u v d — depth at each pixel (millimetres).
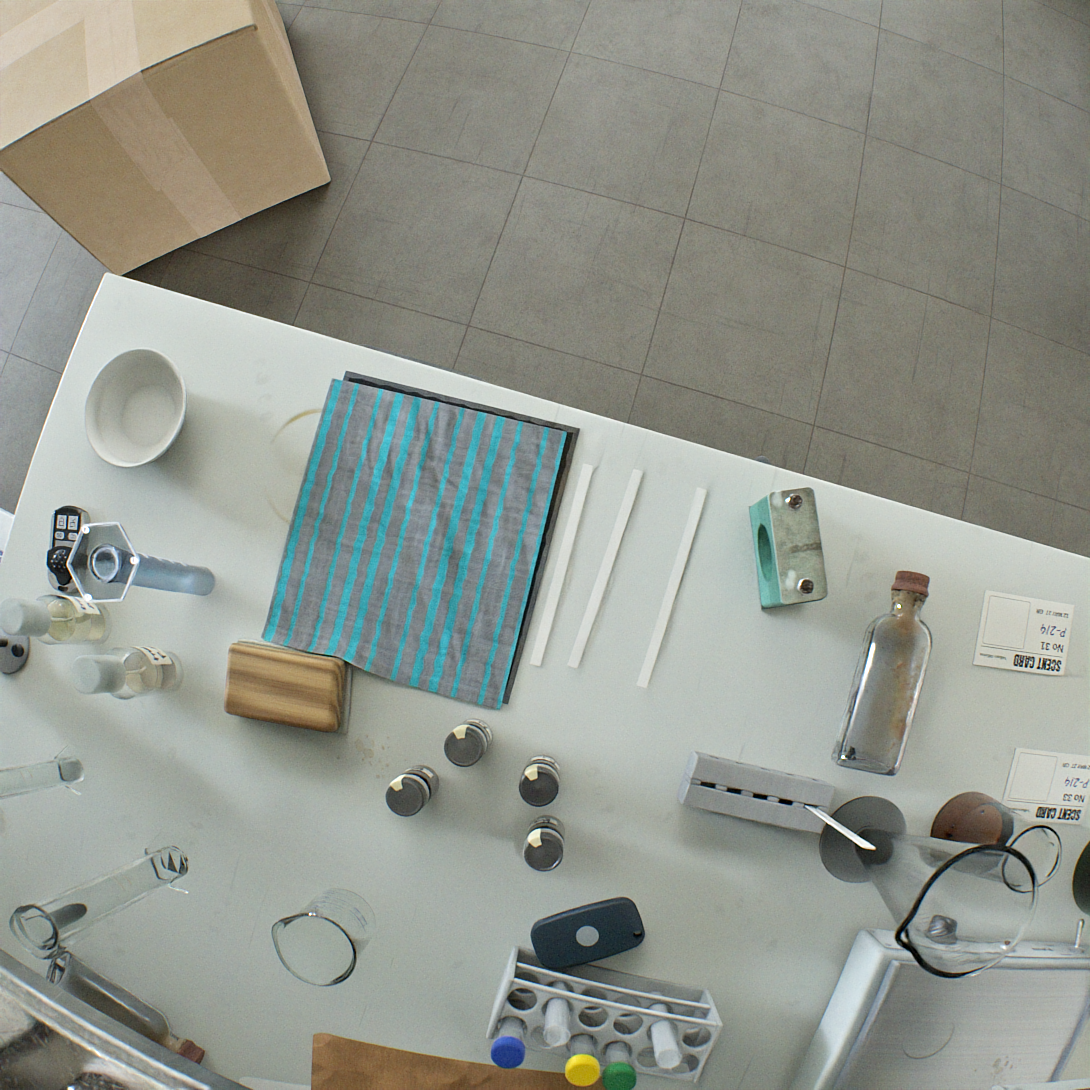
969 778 518
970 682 537
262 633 550
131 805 521
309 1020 478
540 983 458
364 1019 479
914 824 511
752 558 565
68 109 1125
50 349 1576
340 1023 478
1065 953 436
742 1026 474
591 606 558
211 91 1245
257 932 497
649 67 1715
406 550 568
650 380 1536
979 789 515
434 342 1561
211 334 614
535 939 484
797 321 1561
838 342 1550
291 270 1605
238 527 575
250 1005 479
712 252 1599
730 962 489
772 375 1535
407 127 1685
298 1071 464
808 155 1655
